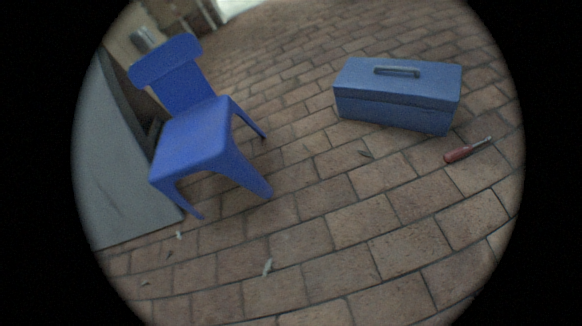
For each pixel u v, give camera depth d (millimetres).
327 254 578
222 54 1761
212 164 572
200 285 636
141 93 897
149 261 754
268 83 1206
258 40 1667
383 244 543
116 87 684
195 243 738
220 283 621
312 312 501
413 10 1207
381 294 476
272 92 1138
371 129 776
